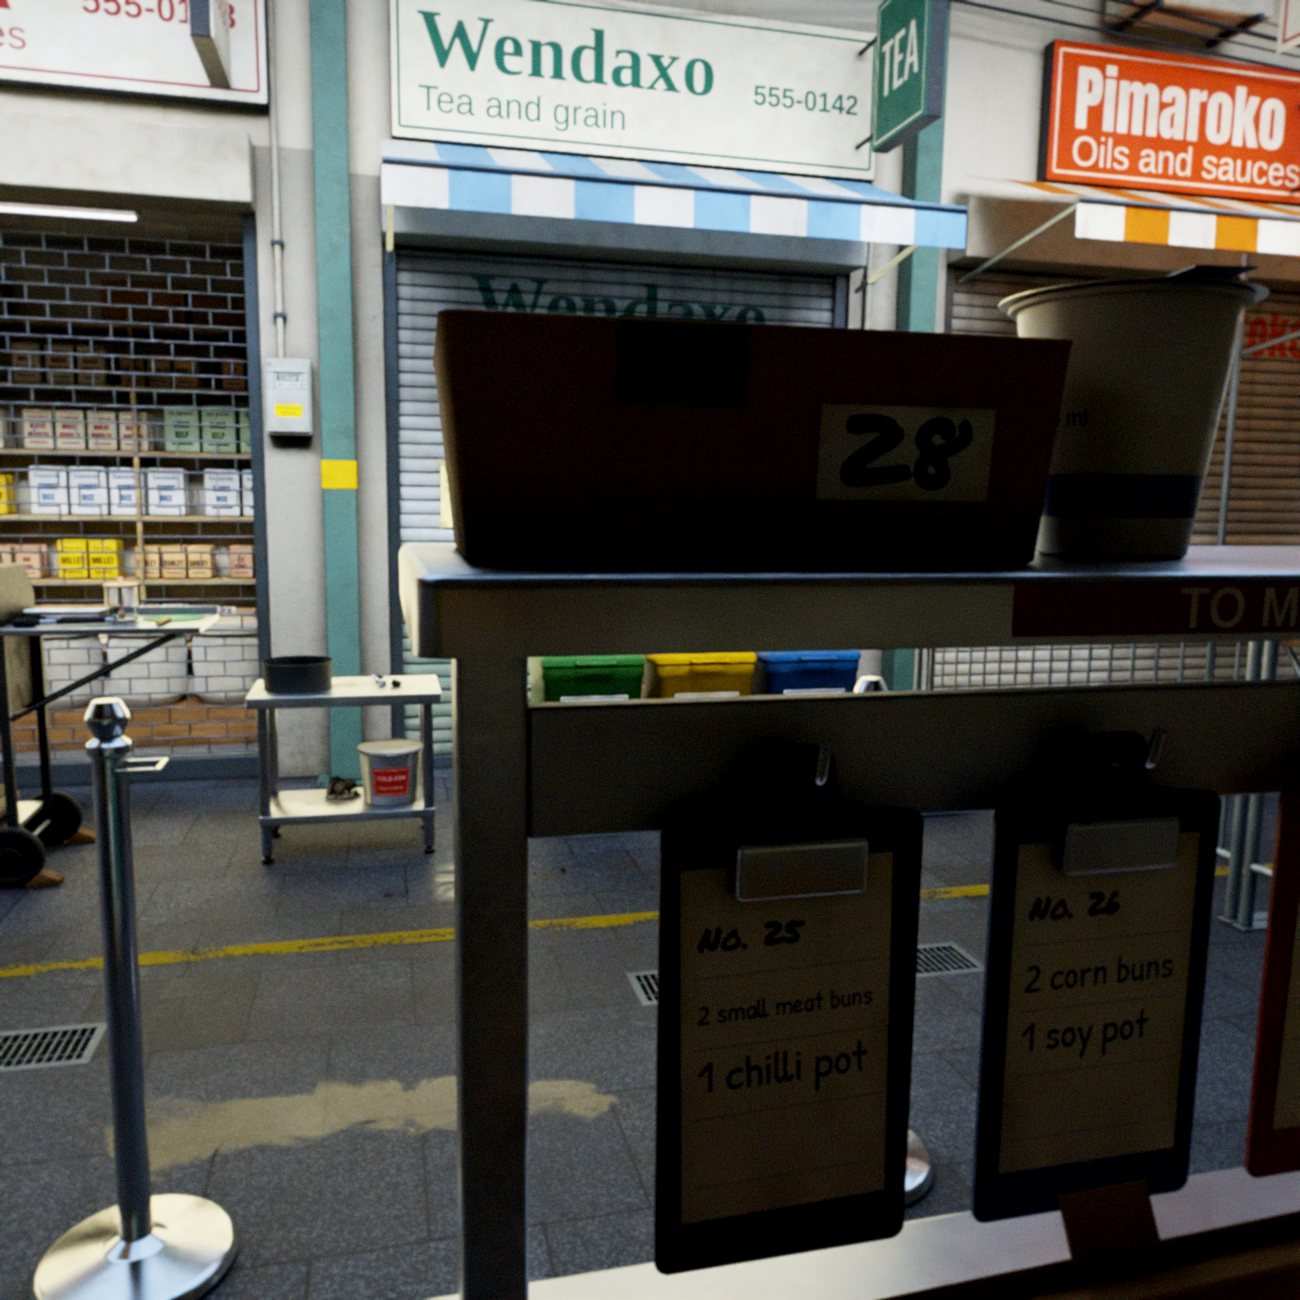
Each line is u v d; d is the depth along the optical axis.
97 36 4.306
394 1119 2.253
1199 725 0.462
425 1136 2.195
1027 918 0.429
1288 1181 0.631
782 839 0.393
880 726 0.425
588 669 4.088
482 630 0.284
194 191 4.375
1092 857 0.422
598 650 0.292
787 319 5.303
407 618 0.338
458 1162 0.422
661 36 4.831
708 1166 0.409
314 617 4.897
